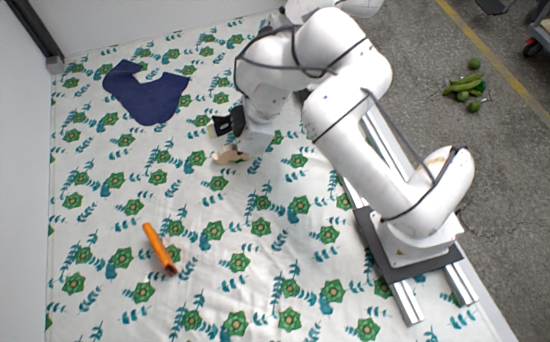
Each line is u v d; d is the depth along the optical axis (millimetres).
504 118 2043
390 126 2036
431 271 788
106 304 771
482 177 1850
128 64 1151
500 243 1667
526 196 1788
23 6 996
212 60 1153
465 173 549
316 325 738
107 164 957
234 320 747
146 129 1015
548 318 1498
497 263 1620
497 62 2273
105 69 1146
